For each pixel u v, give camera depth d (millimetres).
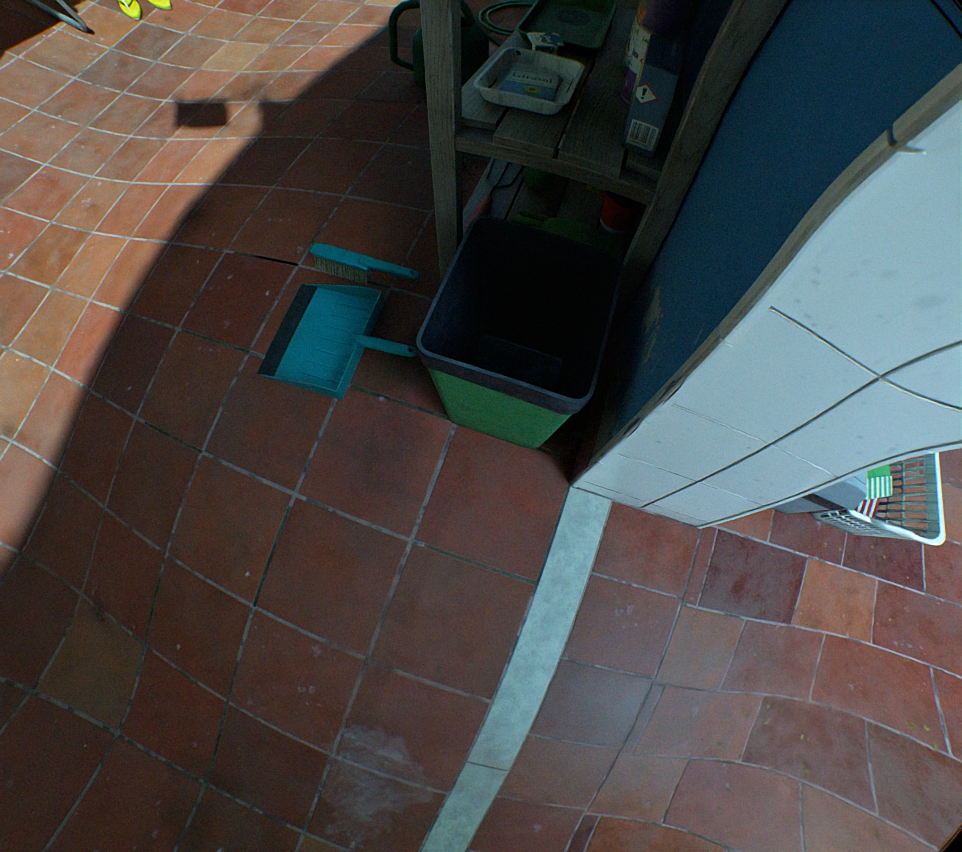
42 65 1447
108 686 756
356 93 1311
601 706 788
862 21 193
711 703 774
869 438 340
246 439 941
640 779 725
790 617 822
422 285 1047
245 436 943
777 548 874
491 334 1002
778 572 857
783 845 674
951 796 708
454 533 891
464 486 917
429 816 706
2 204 1205
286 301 1038
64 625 792
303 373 979
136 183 1224
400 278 1053
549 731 774
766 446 468
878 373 260
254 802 697
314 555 875
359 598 853
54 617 796
